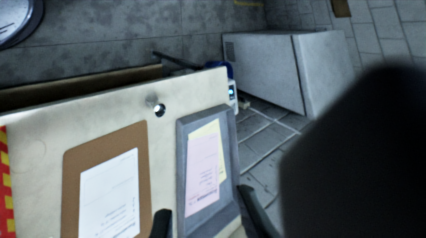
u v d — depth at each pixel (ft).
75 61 3.756
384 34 4.645
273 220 1.905
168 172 1.605
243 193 0.333
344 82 4.488
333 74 4.245
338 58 4.611
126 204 1.373
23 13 2.845
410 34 4.264
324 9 5.901
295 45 3.821
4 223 0.976
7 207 1.022
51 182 1.191
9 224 1.016
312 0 6.246
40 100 2.769
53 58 3.569
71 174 1.246
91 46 3.977
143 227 1.406
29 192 1.128
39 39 3.515
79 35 3.898
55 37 3.660
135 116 1.558
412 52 4.223
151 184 1.510
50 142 1.230
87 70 3.837
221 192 1.830
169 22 5.191
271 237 0.243
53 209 1.169
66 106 1.319
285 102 3.956
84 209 1.238
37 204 1.136
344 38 5.156
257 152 3.013
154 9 5.020
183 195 1.487
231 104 3.611
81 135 1.329
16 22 2.776
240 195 0.332
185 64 2.973
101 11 4.249
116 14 4.423
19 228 1.075
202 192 1.708
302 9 6.535
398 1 4.458
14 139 1.143
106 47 4.138
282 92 4.030
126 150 1.457
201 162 1.769
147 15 4.865
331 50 4.482
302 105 3.633
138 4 4.793
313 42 4.043
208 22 6.007
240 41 5.276
